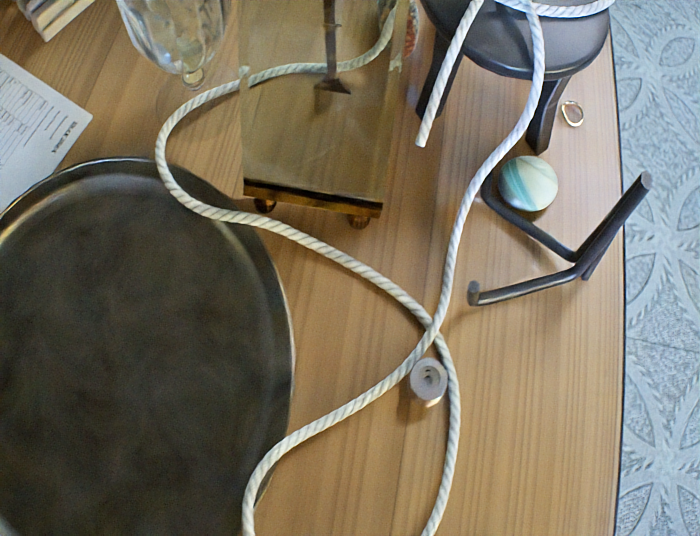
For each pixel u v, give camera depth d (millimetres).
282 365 386
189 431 377
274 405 376
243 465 369
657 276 1260
